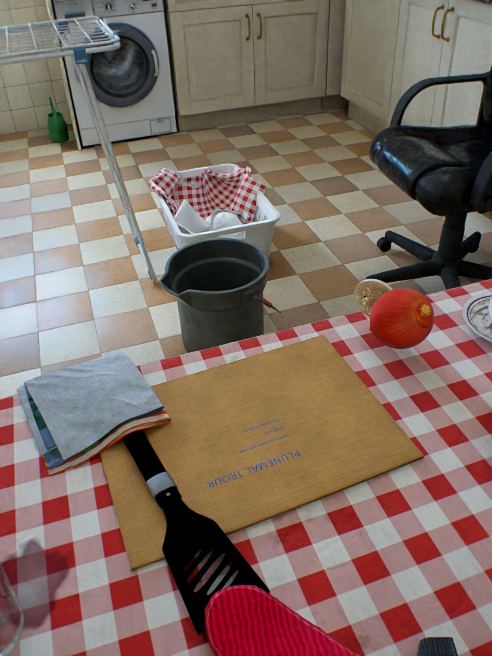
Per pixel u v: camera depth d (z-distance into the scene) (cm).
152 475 52.7
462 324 71.6
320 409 60.3
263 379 64.3
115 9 300.8
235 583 44.6
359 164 305.7
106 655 41.5
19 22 335.2
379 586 45.1
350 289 211.4
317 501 51.7
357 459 54.9
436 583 45.0
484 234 240.9
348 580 45.6
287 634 42.0
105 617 43.8
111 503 52.3
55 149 342.5
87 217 266.8
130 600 44.9
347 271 221.2
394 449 55.6
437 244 235.4
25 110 366.0
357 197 273.3
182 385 64.0
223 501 51.6
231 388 63.3
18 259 238.2
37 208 277.1
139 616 43.8
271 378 64.4
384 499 51.6
